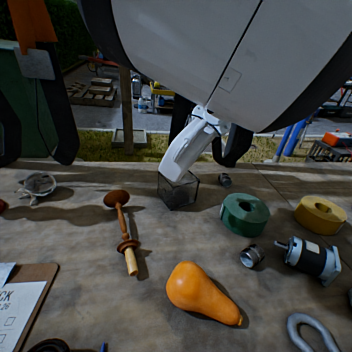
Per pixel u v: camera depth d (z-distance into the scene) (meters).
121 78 1.752
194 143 0.263
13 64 1.443
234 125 0.656
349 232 0.522
